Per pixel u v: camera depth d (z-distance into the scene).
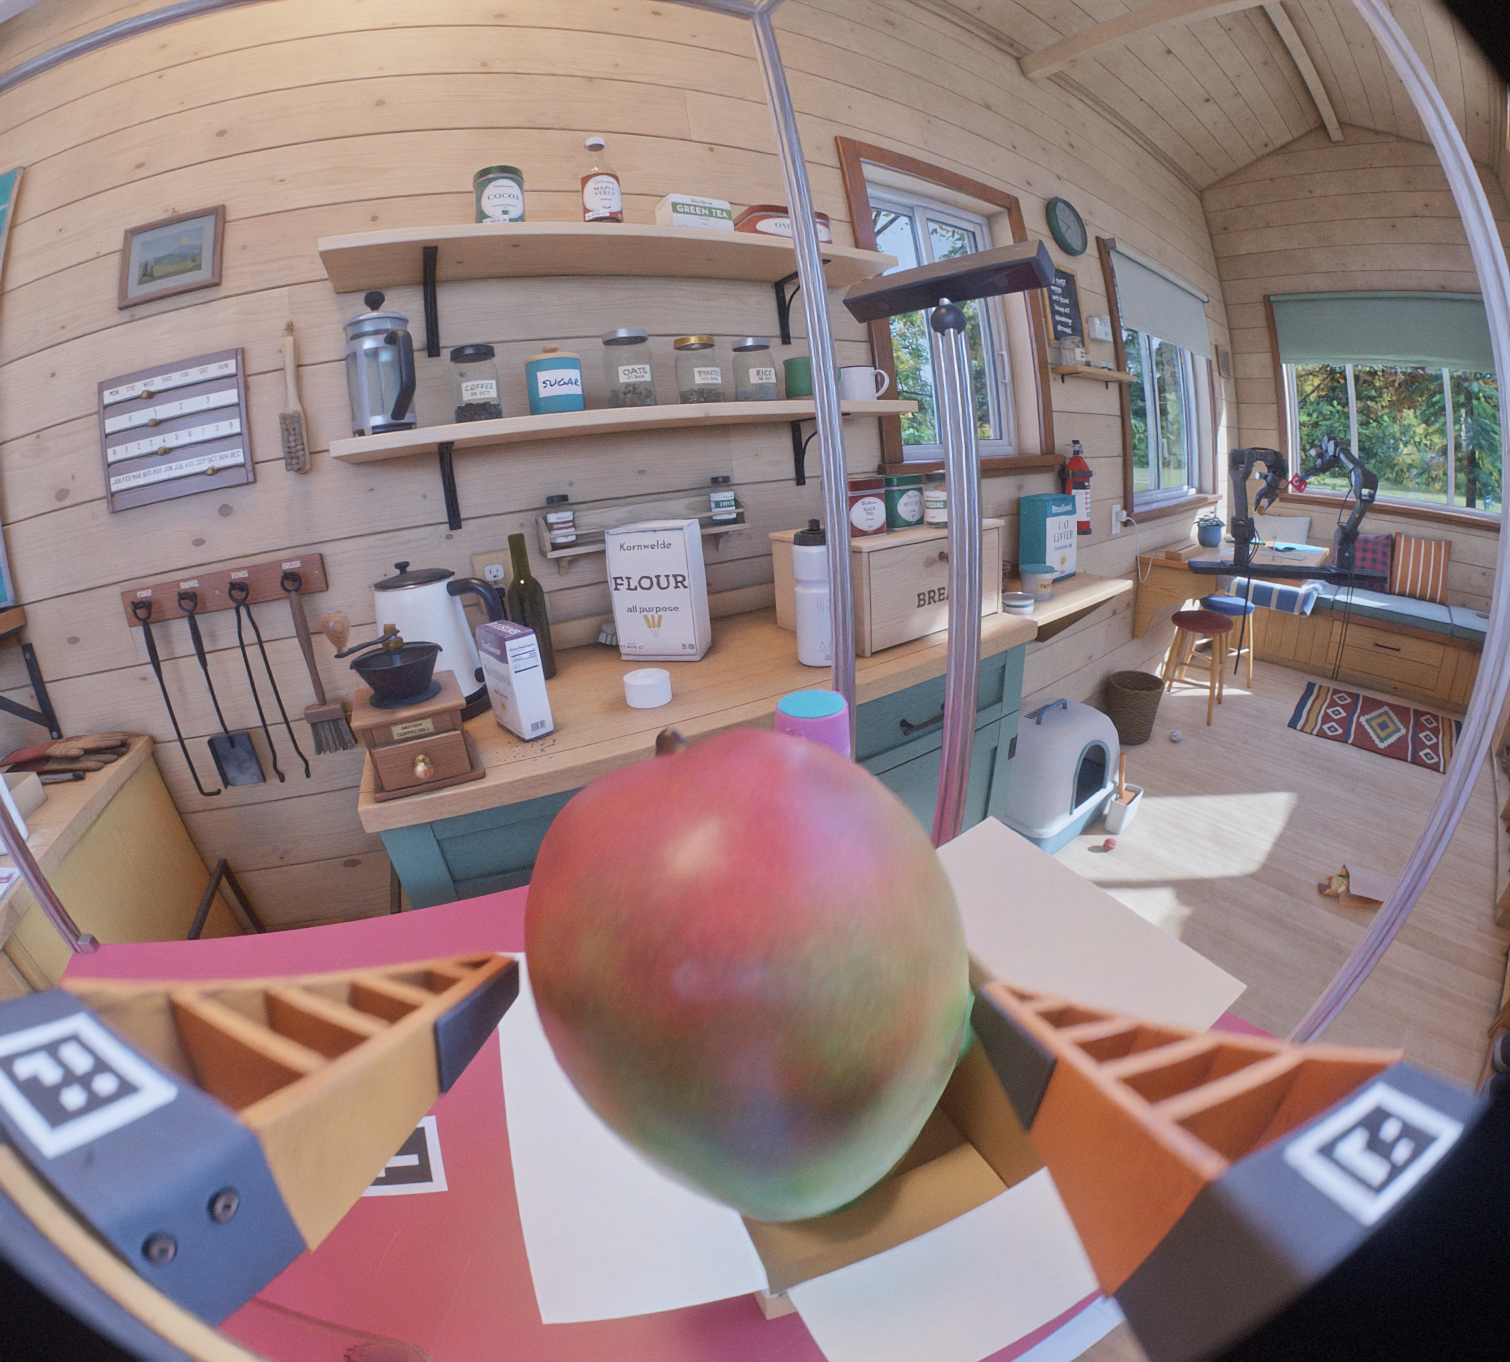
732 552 1.231
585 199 0.824
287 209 0.769
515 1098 0.161
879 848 0.078
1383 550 1.631
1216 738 1.712
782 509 1.261
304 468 0.838
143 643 0.799
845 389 1.135
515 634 0.696
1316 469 1.344
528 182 0.931
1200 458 2.367
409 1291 0.114
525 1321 0.107
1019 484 1.576
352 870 1.015
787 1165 0.055
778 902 0.068
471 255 0.817
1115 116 1.657
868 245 1.221
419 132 0.826
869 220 1.211
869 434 1.322
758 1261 0.094
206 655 0.855
